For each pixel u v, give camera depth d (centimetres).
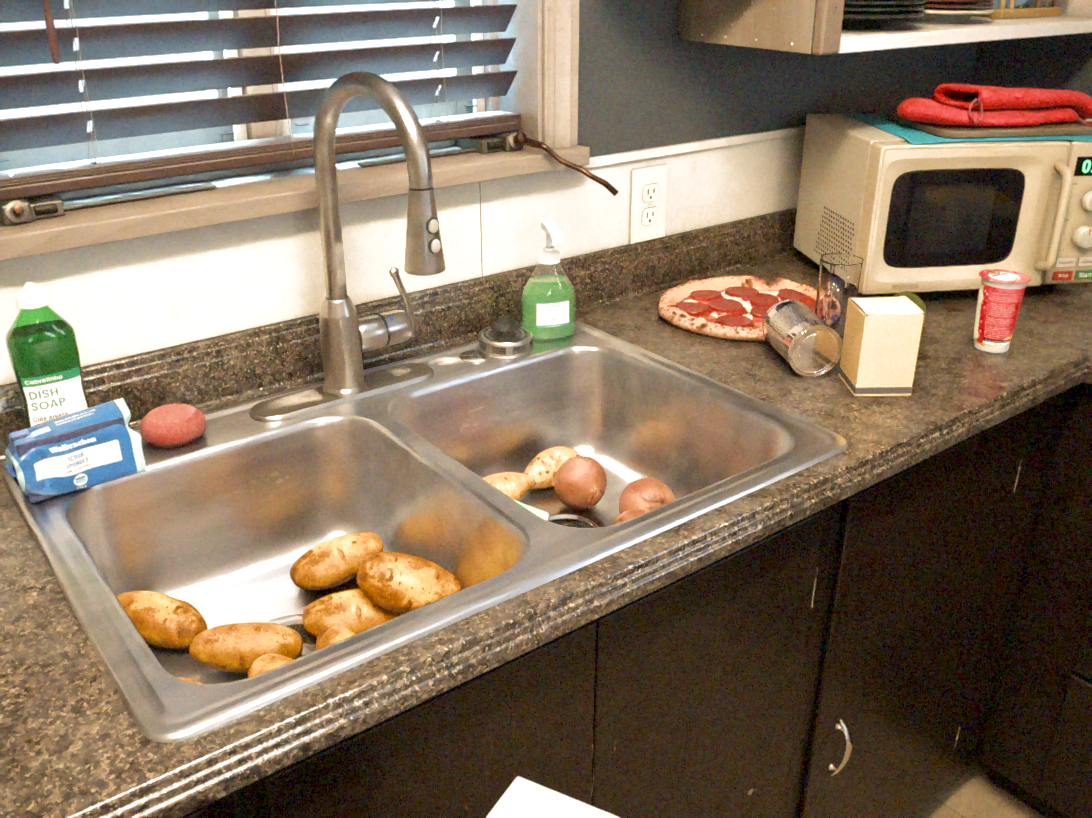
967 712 173.5
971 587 153.5
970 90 161.3
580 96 153.0
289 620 118.8
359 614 112.7
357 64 134.8
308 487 128.8
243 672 108.3
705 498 108.3
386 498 126.7
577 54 148.2
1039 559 164.6
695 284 169.8
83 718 78.3
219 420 126.1
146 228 116.6
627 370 145.9
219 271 127.2
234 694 80.5
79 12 113.1
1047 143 158.5
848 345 135.7
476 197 147.1
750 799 133.0
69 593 92.4
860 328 130.8
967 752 180.5
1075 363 145.1
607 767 109.9
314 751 79.7
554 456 145.3
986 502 146.3
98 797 70.9
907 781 164.9
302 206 127.5
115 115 117.6
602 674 103.6
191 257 124.4
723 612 113.4
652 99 161.9
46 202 114.1
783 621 122.2
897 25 163.6
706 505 107.0
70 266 116.0
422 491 118.4
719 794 127.4
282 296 133.7
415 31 139.1
